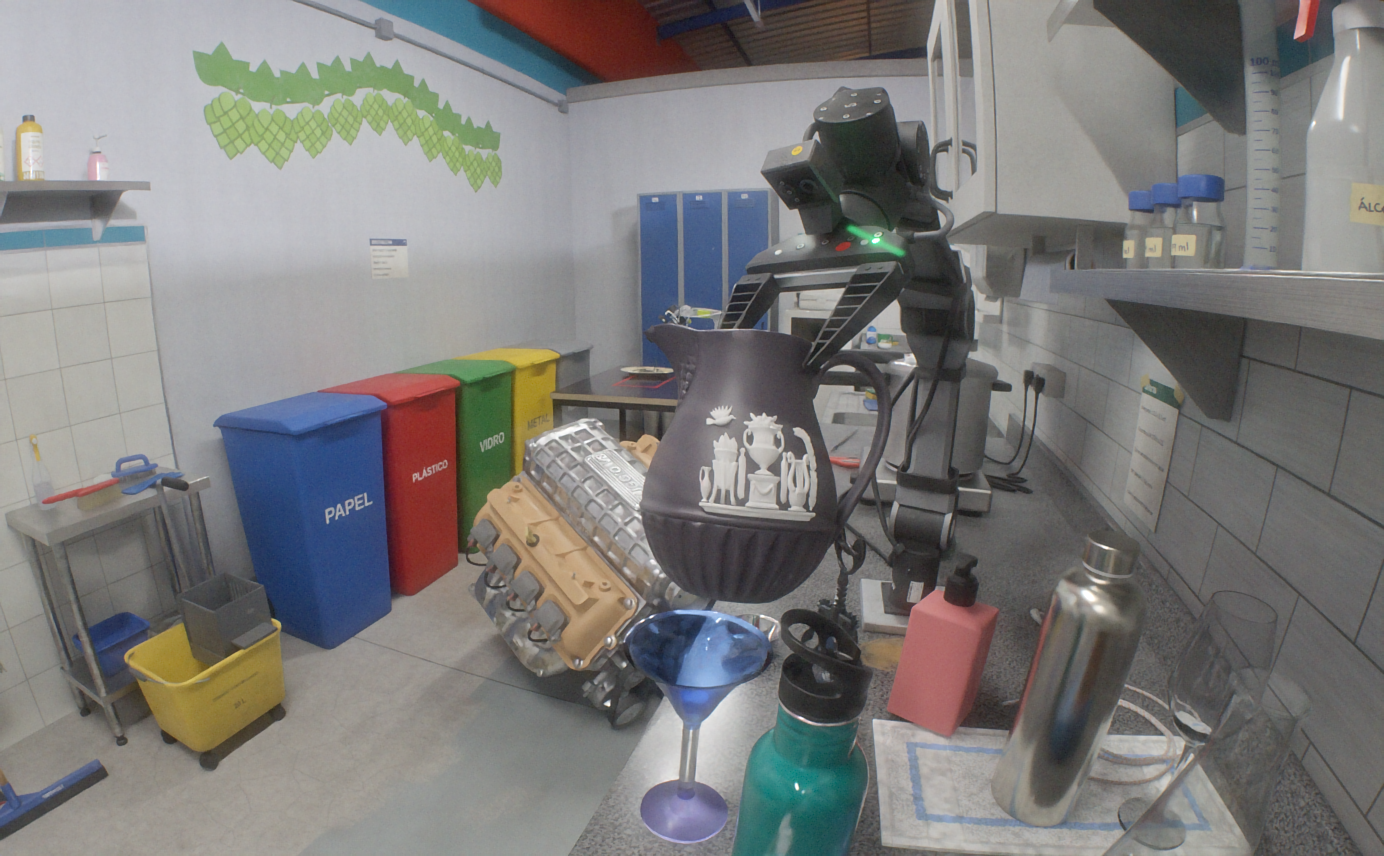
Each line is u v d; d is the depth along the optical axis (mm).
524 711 2070
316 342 2941
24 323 1735
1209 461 597
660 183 4790
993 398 2024
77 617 1681
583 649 1800
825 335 381
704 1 6218
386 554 2672
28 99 1594
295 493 2235
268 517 2365
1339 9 204
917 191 455
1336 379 359
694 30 6544
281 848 1477
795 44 7692
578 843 510
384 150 3169
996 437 1870
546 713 2056
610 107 4789
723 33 7174
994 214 824
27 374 1767
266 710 1931
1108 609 390
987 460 1516
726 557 352
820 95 4077
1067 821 442
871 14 6678
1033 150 754
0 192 1474
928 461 766
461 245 3883
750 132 4378
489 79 3919
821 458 362
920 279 646
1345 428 346
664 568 392
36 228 1718
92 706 1999
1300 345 414
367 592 2593
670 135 4648
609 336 5324
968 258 3927
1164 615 641
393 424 2628
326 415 2294
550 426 3897
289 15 2467
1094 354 1045
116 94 1869
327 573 2377
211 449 2478
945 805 495
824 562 1019
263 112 2461
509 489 2148
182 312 2284
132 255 2057
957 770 534
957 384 729
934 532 769
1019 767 457
